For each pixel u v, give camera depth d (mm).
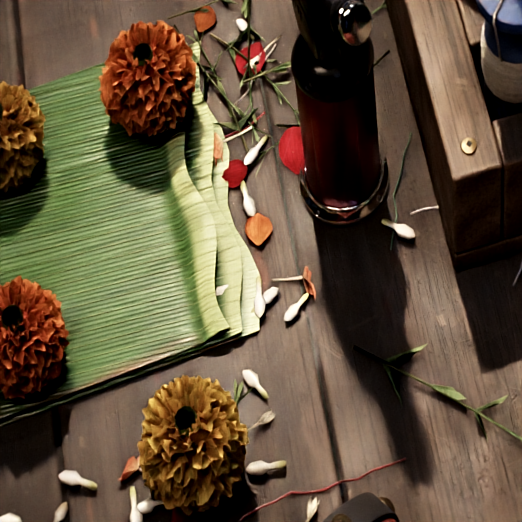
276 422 750
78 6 891
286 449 743
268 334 774
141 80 802
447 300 769
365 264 785
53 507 745
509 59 719
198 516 730
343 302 777
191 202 806
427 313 767
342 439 742
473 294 768
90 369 773
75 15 888
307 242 795
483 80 778
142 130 819
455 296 769
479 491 719
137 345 776
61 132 843
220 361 770
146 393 767
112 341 779
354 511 571
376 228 794
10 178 819
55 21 888
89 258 804
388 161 812
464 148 729
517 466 722
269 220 802
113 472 750
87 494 746
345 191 784
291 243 796
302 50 739
